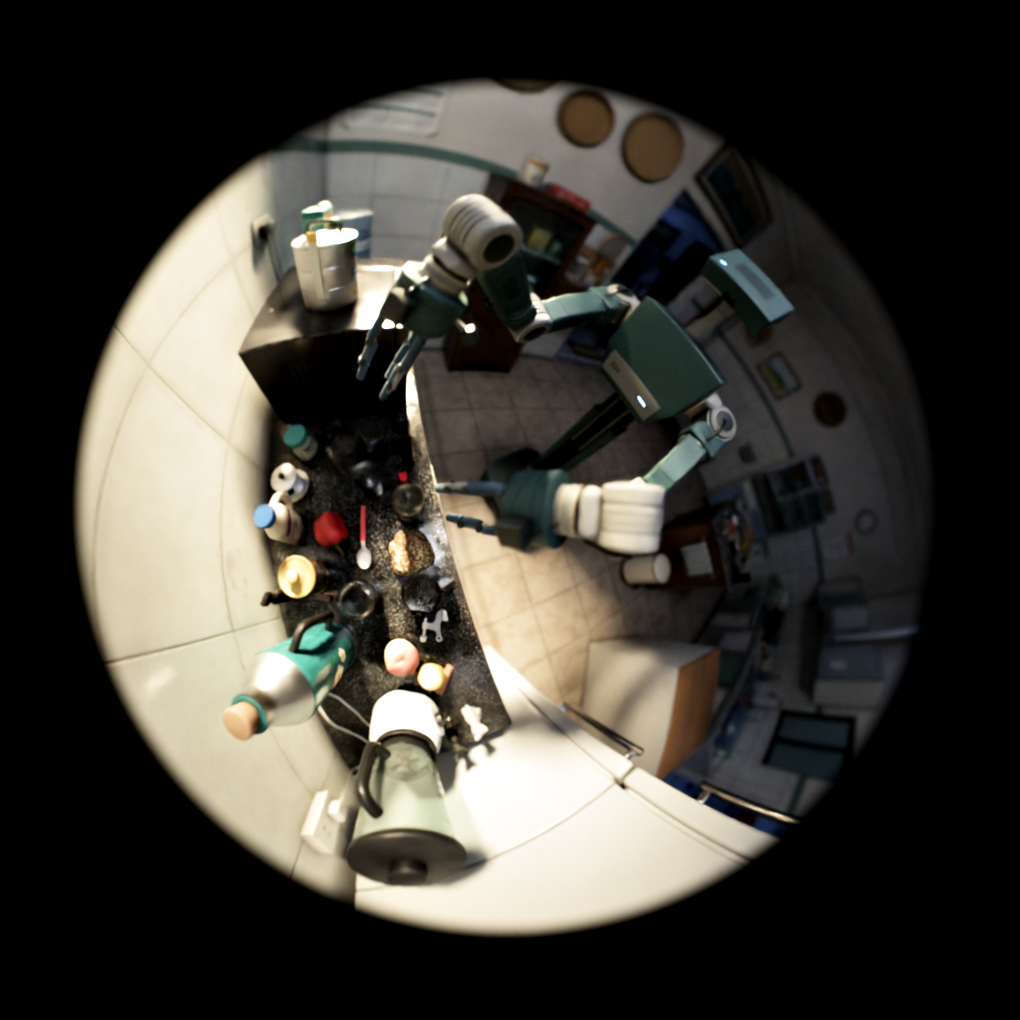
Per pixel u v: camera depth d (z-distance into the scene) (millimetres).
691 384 400
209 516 213
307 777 166
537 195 524
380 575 483
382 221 610
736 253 170
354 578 457
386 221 619
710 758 709
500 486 278
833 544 1238
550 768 322
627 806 171
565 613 1525
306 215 156
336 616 414
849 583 940
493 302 287
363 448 548
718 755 687
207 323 139
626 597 1774
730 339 1973
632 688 1038
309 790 145
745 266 172
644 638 1577
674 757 655
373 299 361
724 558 1203
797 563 1732
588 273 1279
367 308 347
